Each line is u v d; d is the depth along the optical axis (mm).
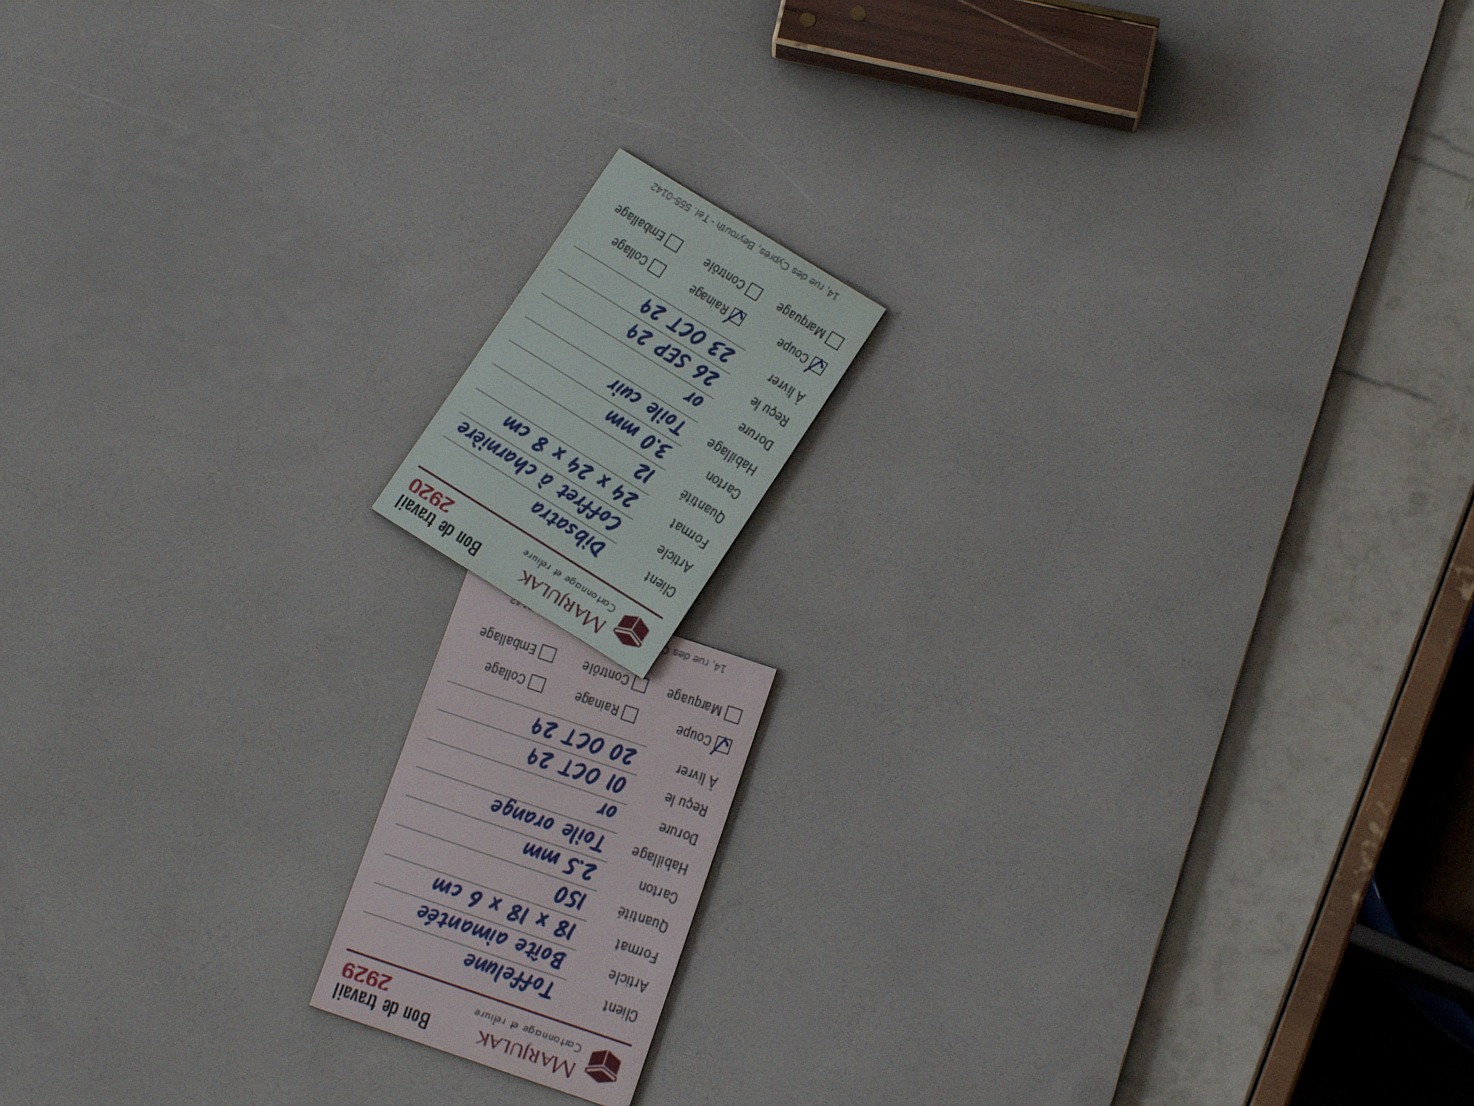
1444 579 1167
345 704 1151
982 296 1188
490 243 1193
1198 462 1173
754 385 1178
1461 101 1210
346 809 1141
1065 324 1186
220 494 1169
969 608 1160
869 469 1172
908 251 1193
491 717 1148
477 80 1209
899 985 1127
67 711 1150
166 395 1178
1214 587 1162
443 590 1161
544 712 1149
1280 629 1161
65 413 1177
